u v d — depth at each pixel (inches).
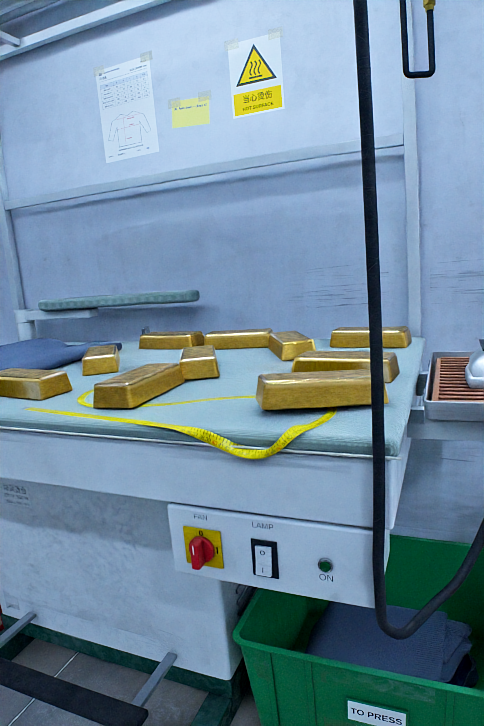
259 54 54.27
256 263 59.59
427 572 51.21
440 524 57.33
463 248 50.54
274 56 53.70
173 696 46.56
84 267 69.50
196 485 29.13
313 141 54.12
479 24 45.75
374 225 21.52
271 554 27.65
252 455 26.34
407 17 46.47
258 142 56.48
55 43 64.06
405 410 28.45
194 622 42.92
